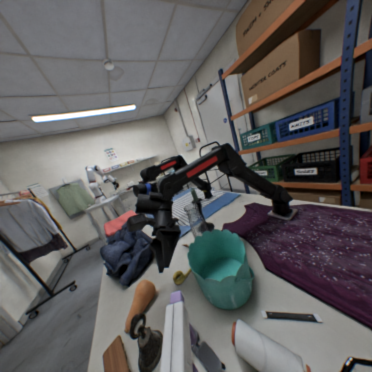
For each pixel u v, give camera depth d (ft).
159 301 1.498
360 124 3.113
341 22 3.750
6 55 3.957
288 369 0.793
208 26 5.167
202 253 1.662
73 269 8.084
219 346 1.051
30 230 6.385
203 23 4.966
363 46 2.771
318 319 1.016
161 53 5.458
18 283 6.281
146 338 1.116
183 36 5.120
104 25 3.888
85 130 9.819
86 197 9.795
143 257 1.944
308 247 1.448
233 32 5.555
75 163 9.656
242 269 1.126
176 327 0.498
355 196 4.729
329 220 1.678
